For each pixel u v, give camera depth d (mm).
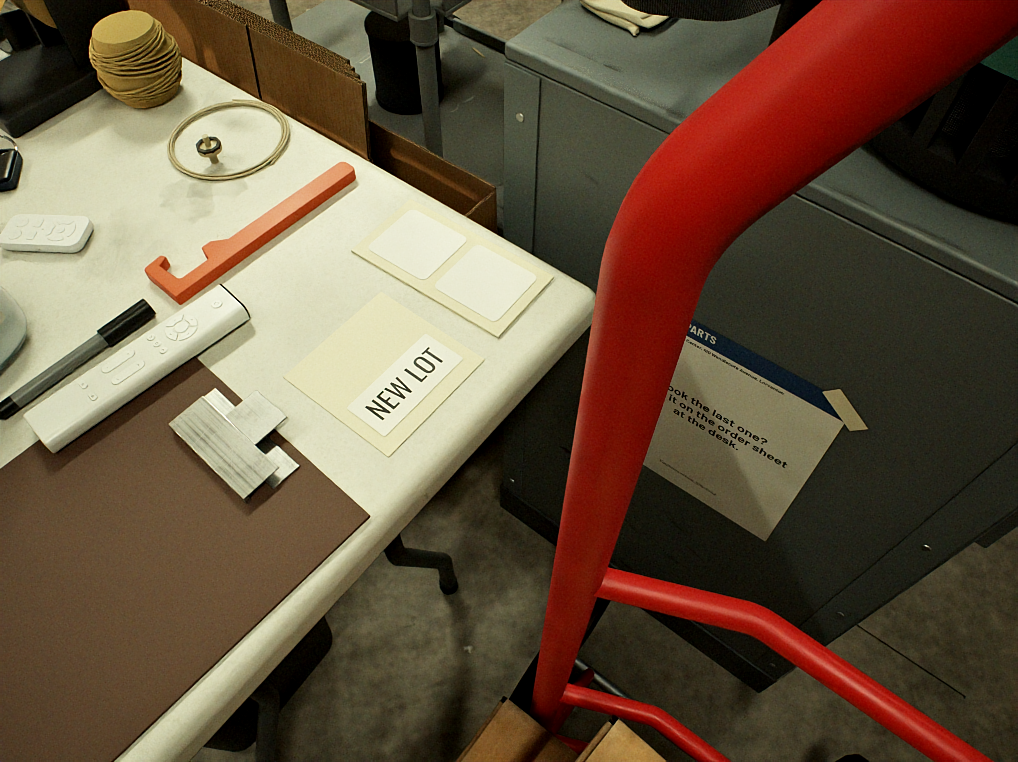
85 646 455
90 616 465
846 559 750
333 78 1093
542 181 659
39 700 436
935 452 575
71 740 424
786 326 588
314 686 1139
